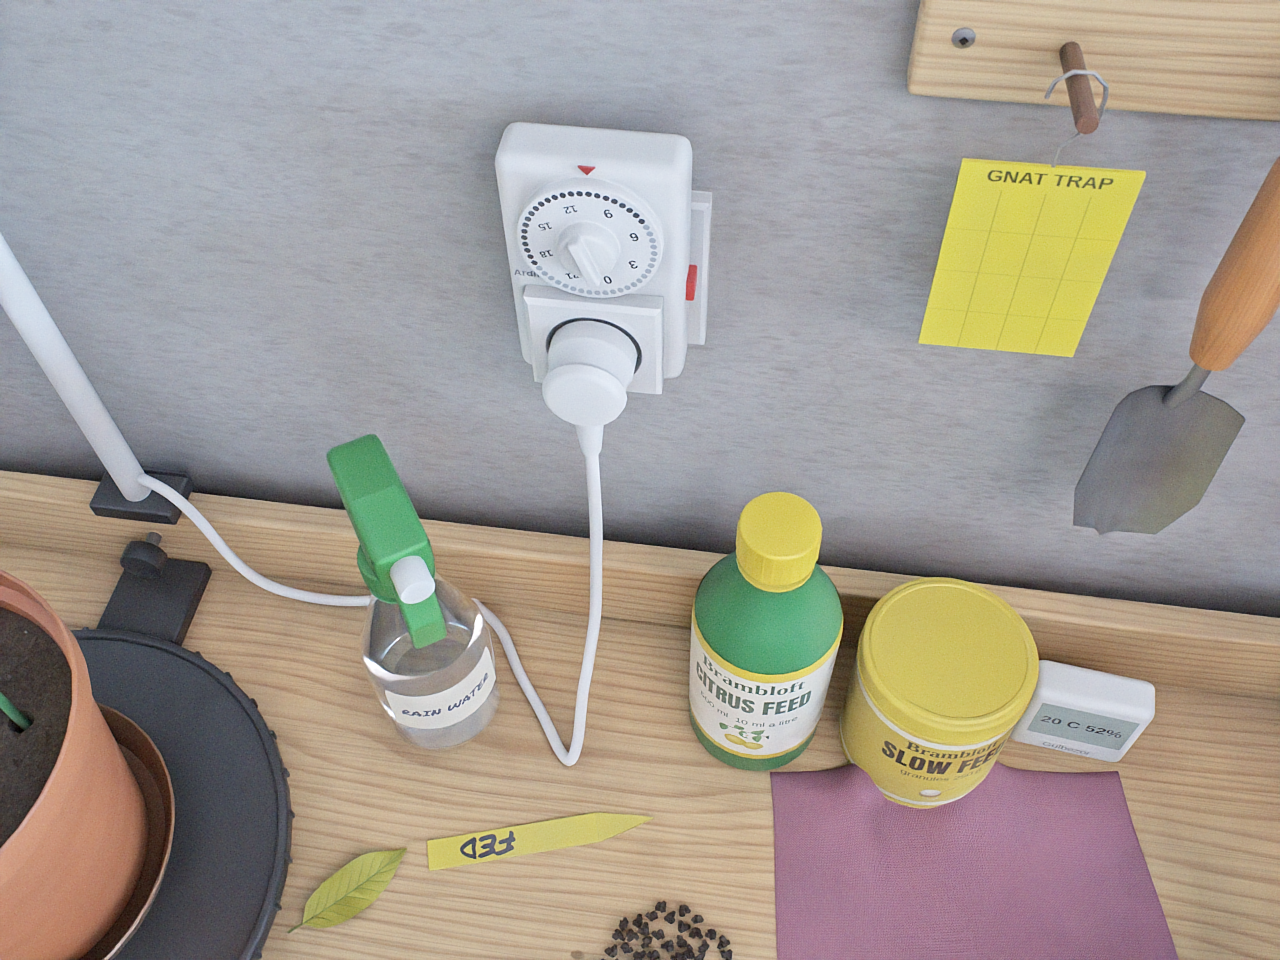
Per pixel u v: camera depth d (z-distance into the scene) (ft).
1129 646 2.091
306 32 1.476
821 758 2.120
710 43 1.403
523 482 2.206
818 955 1.919
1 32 1.546
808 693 1.879
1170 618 2.050
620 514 2.244
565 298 1.556
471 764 2.127
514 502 2.265
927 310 1.505
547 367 1.658
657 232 1.446
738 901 1.976
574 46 1.434
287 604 2.330
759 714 1.900
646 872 2.007
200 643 2.283
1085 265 1.408
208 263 1.848
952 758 1.888
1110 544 2.088
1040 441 1.893
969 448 1.933
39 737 1.635
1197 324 1.445
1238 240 1.339
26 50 1.564
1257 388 1.726
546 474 2.174
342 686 2.223
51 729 1.644
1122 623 2.047
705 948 1.919
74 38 1.537
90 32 1.525
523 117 1.531
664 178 1.399
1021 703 1.830
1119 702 1.953
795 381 1.865
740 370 1.863
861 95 1.430
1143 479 1.750
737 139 1.509
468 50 1.462
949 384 1.817
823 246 1.631
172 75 1.561
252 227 1.769
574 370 1.523
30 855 1.549
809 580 1.754
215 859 1.966
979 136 1.451
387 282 1.821
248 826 1.998
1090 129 1.172
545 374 1.671
